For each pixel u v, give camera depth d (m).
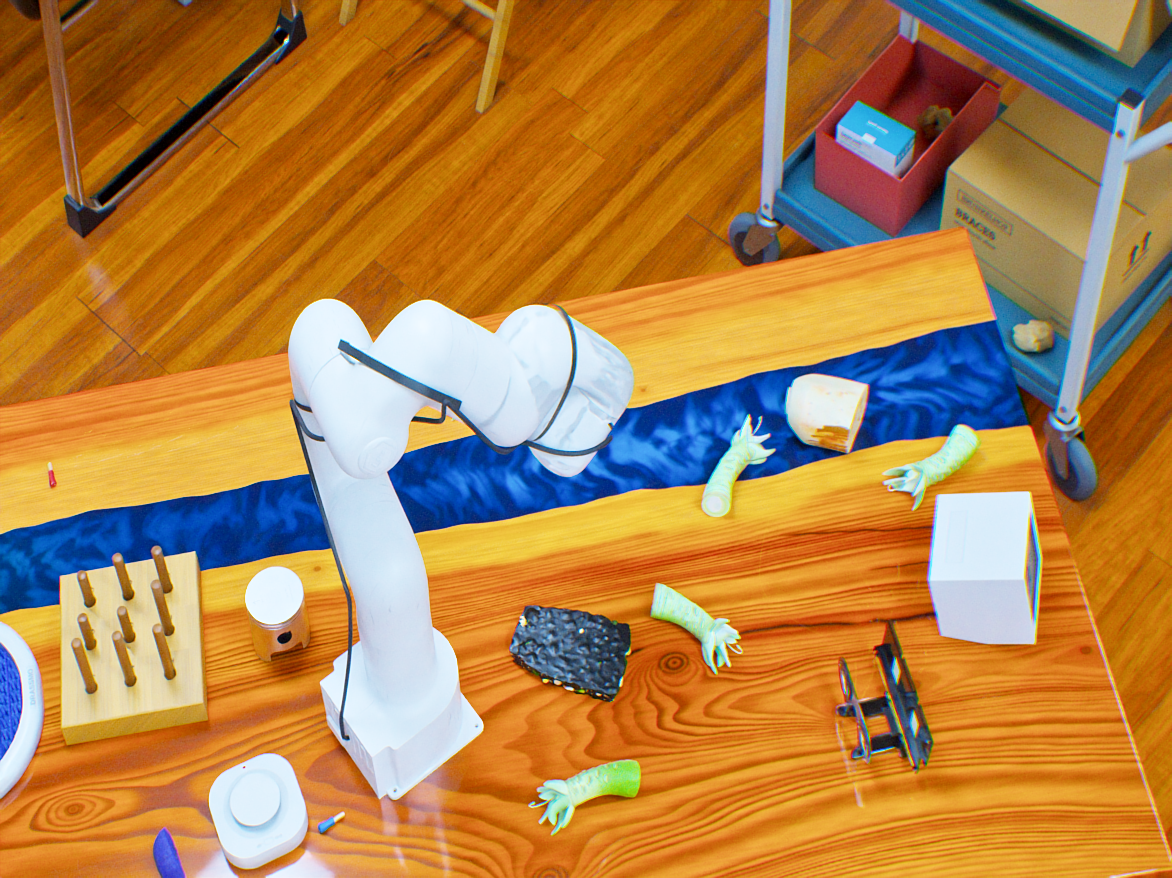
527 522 2.403
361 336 1.951
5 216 3.894
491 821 2.204
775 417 2.431
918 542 2.312
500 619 2.337
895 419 2.405
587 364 1.962
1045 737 2.163
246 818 2.207
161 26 4.115
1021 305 3.225
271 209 3.805
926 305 2.487
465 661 2.314
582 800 2.175
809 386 2.363
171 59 4.060
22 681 2.359
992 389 2.408
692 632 2.278
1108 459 3.257
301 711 2.310
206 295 3.715
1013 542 2.166
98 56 4.095
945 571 2.181
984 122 3.412
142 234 3.818
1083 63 2.797
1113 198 2.815
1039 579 2.241
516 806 2.209
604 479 2.419
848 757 2.184
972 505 2.213
